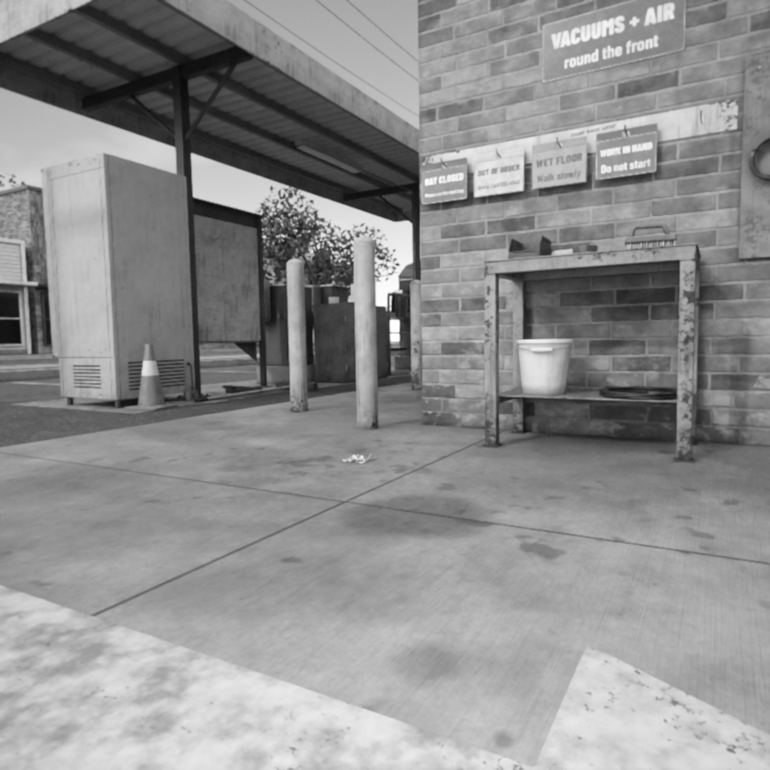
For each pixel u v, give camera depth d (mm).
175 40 4586
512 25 2869
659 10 2557
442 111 3076
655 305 2651
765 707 760
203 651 918
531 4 2819
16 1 4086
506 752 684
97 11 4160
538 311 2909
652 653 891
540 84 2825
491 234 2996
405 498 1771
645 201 2640
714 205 2512
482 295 3044
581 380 2833
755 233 2433
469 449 2527
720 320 2532
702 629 961
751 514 1563
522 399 2910
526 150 2876
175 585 1168
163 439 2927
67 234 4398
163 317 4608
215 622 1011
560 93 2783
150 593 1133
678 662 866
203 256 5354
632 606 1045
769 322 2447
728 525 1476
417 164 7938
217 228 5494
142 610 1062
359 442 2744
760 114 2396
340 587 1144
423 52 3104
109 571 1247
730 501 1686
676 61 2542
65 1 3834
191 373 4815
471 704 774
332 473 2118
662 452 2396
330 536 1441
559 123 2795
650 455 2341
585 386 2826
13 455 2576
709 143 2505
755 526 1466
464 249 3073
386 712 761
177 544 1404
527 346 2588
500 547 1346
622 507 1643
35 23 4003
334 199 9148
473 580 1166
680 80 2540
